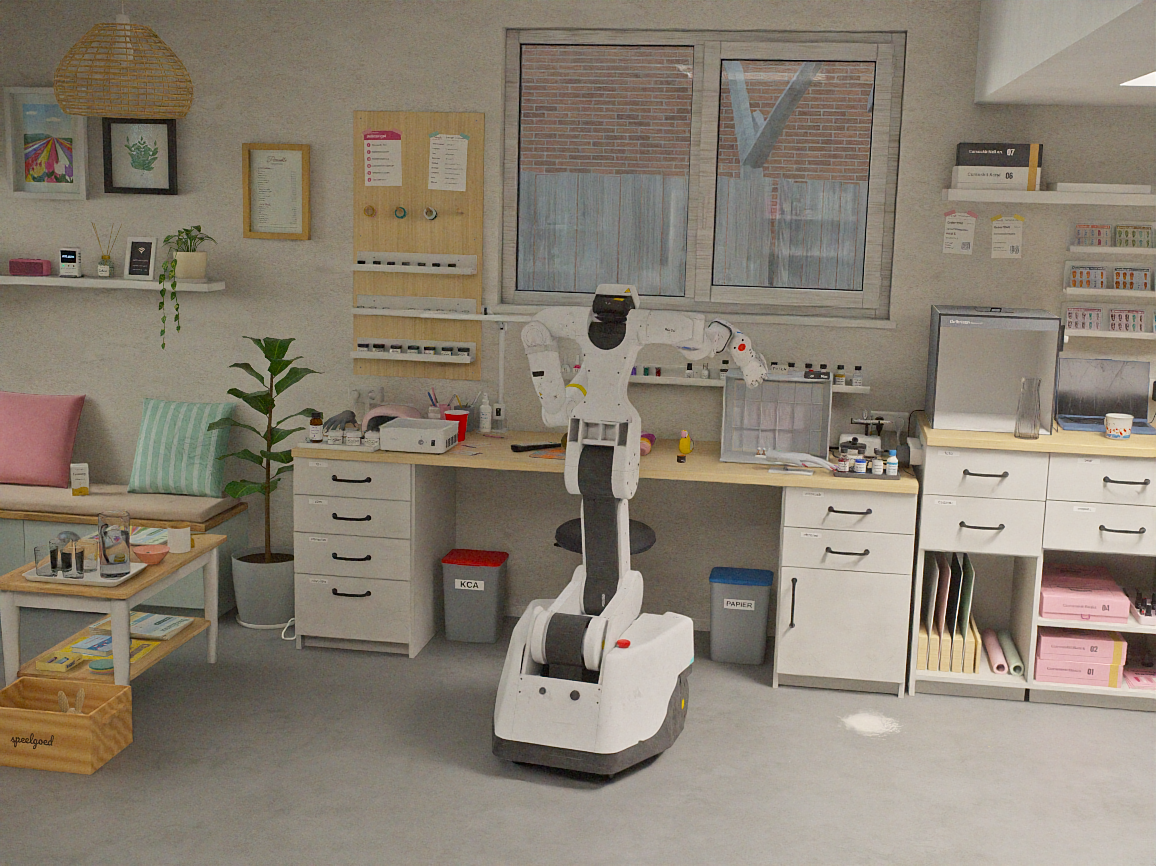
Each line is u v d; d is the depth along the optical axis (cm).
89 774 419.4
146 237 575.2
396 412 549.3
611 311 440.8
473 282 563.7
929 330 538.5
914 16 521.6
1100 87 429.8
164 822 389.9
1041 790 426.1
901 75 531.8
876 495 488.7
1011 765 444.2
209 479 576.0
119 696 434.0
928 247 533.8
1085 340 529.7
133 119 573.2
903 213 533.3
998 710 491.3
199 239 568.7
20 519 568.1
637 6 537.5
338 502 521.9
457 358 559.8
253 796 407.7
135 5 570.0
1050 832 398.2
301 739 449.9
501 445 536.9
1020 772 439.0
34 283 577.9
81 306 594.4
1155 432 499.2
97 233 588.1
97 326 594.6
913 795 420.2
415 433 514.3
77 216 588.4
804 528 494.8
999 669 507.7
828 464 495.3
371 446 524.7
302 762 432.3
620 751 418.0
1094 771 441.3
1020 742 463.1
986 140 524.3
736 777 429.7
